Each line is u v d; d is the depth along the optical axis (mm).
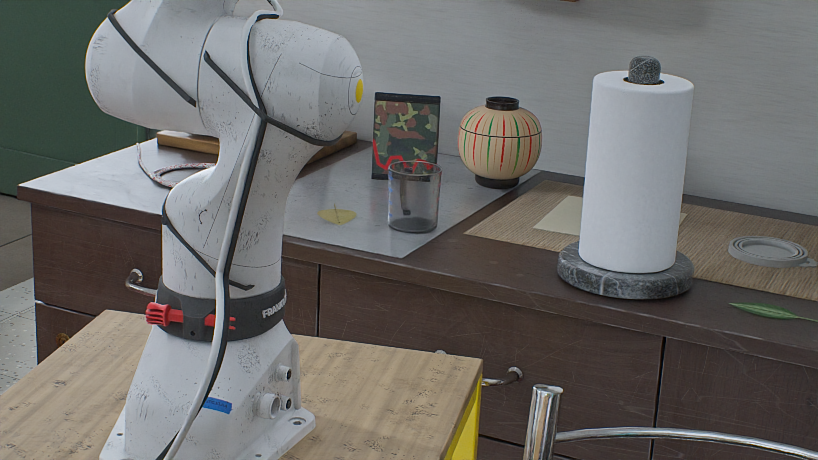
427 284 1629
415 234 1744
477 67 2124
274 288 1272
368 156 2098
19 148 4448
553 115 2089
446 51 2140
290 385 1310
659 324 1511
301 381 1414
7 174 4488
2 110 4443
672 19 1970
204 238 1221
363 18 2190
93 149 4291
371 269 1658
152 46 1189
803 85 1912
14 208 4392
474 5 2100
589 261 1591
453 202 1886
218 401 1204
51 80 4306
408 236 1735
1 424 1289
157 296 1272
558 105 2081
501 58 2103
